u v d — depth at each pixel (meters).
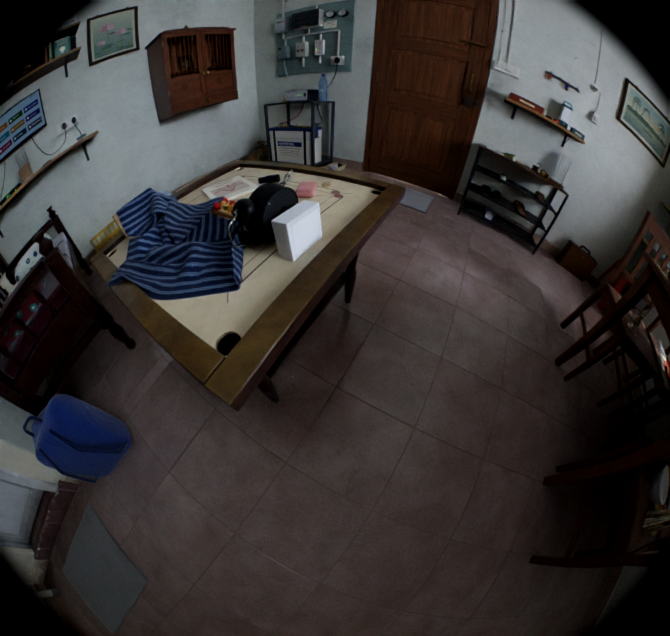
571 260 1.260
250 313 0.346
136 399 0.688
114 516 0.392
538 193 1.115
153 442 0.607
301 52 1.091
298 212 0.373
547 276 1.243
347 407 0.741
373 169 1.939
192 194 0.637
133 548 0.339
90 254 1.163
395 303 1.002
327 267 0.386
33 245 0.501
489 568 0.362
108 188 1.051
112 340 0.830
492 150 1.064
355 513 0.543
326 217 0.512
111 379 0.717
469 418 0.711
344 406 0.743
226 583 0.356
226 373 0.272
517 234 1.422
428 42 0.722
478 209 1.587
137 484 0.501
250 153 2.039
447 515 0.519
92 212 1.021
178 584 0.305
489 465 0.603
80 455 0.347
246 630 0.235
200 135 1.522
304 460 0.637
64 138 0.433
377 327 0.927
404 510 0.543
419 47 0.791
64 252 0.558
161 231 0.449
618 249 0.881
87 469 0.376
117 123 0.764
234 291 0.372
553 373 0.800
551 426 0.653
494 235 1.462
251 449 0.645
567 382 0.766
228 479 0.579
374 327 0.926
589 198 0.876
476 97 0.937
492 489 0.550
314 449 0.659
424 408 0.739
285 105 1.705
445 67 0.854
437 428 0.697
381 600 0.349
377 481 0.602
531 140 0.932
